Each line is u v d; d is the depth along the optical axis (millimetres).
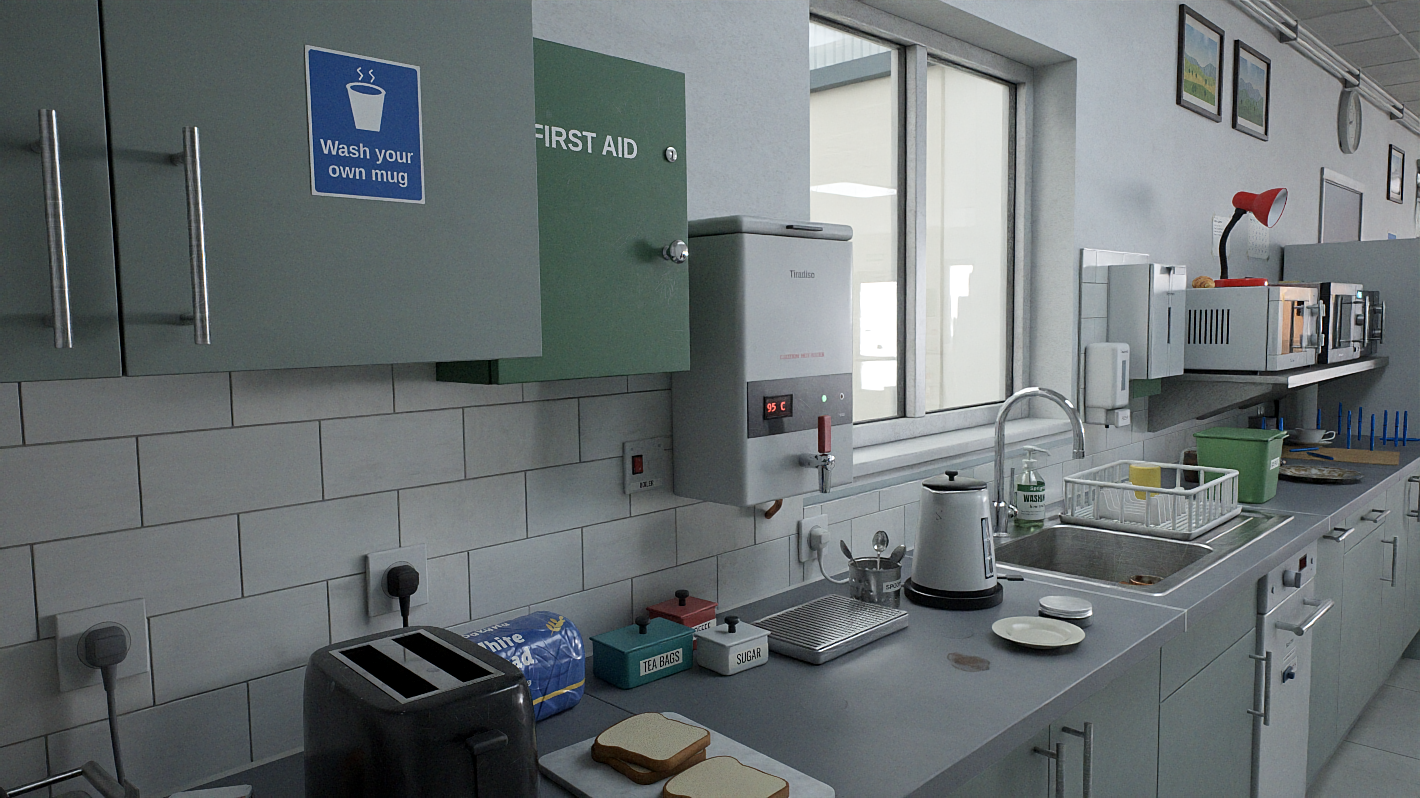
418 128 915
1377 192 5586
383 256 897
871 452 2162
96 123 727
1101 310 2849
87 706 1022
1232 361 2957
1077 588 1832
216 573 1108
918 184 2359
